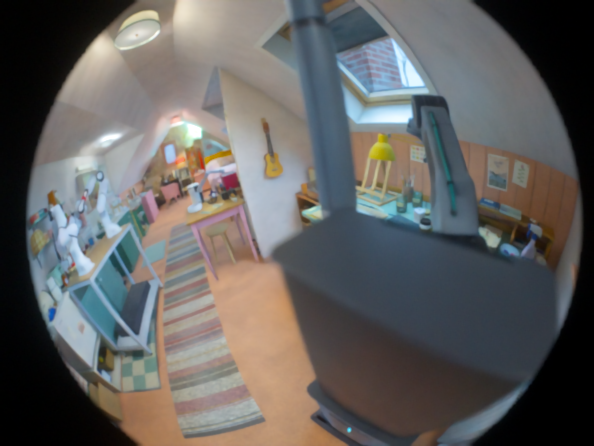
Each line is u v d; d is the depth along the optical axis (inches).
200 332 59.25
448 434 12.87
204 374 43.80
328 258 5.17
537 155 17.82
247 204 81.55
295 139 81.68
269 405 35.83
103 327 41.21
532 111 12.00
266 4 21.70
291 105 70.27
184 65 58.30
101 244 52.00
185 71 64.63
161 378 39.36
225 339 56.75
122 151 114.55
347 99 56.01
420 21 14.53
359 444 18.23
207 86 78.29
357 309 3.64
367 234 5.83
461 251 4.22
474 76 17.78
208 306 71.14
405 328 2.93
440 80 24.66
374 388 4.65
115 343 43.64
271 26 28.80
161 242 131.07
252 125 71.07
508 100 15.62
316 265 5.00
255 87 65.29
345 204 10.23
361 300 3.76
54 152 28.21
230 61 49.77
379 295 3.77
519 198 26.43
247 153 73.95
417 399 3.23
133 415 20.79
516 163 24.68
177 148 234.51
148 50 34.95
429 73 24.85
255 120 70.91
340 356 5.24
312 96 8.08
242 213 83.11
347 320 4.04
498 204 30.79
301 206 91.45
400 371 3.35
